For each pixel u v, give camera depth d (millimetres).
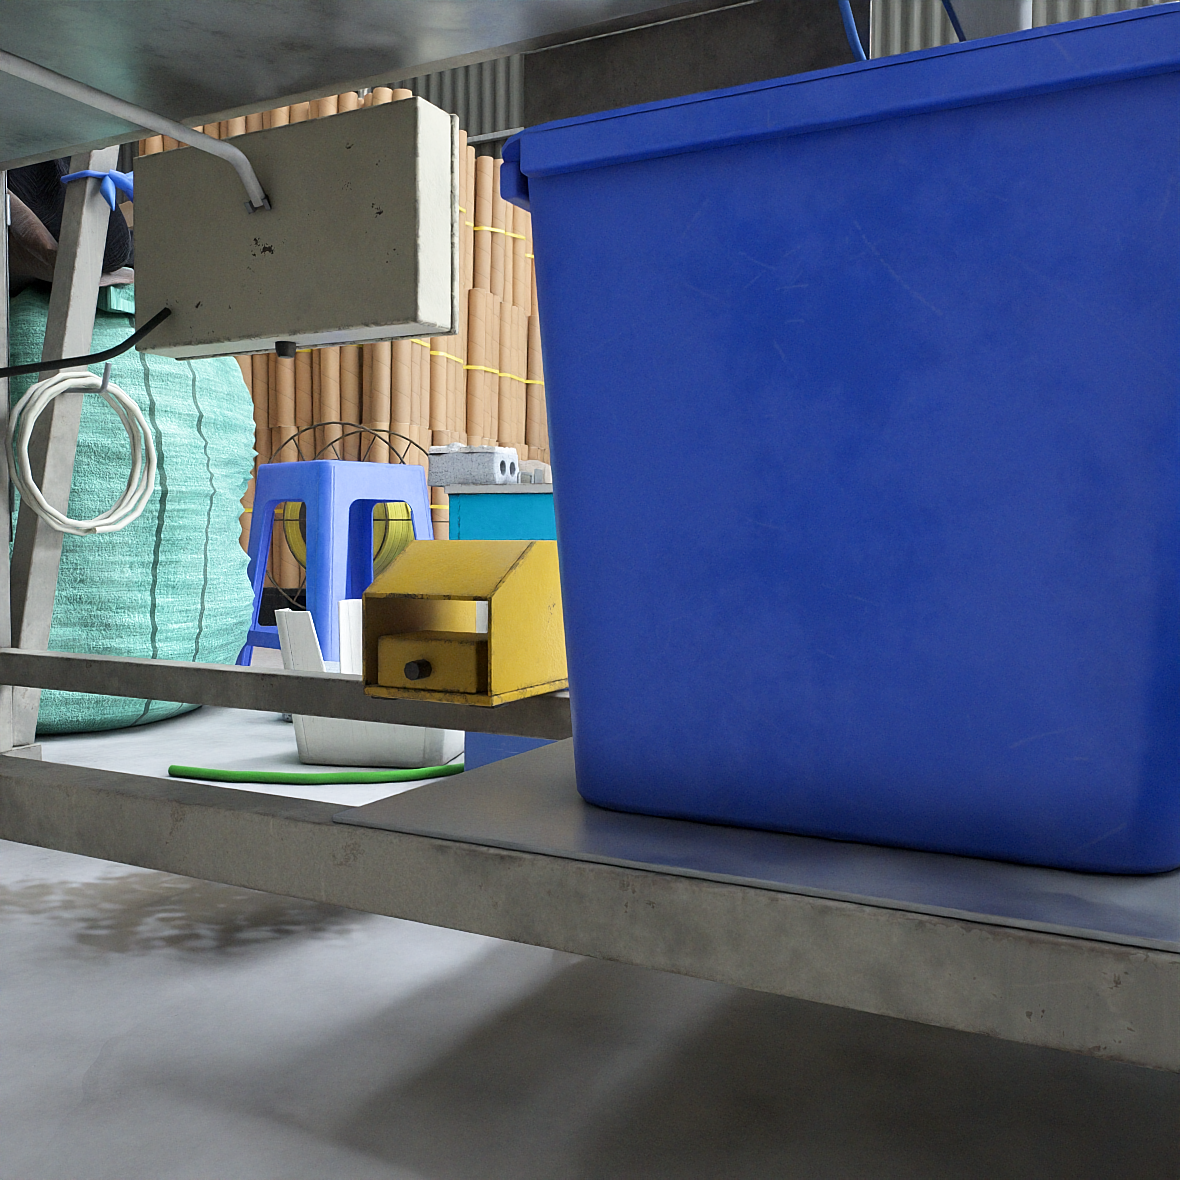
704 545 520
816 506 493
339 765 1516
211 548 1822
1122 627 442
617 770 552
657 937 467
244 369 3873
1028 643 458
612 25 979
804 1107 614
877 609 485
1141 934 390
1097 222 432
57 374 1424
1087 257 435
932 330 464
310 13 931
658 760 541
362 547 2424
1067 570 449
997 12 650
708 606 522
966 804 476
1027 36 426
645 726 543
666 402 522
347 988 773
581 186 531
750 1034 704
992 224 449
